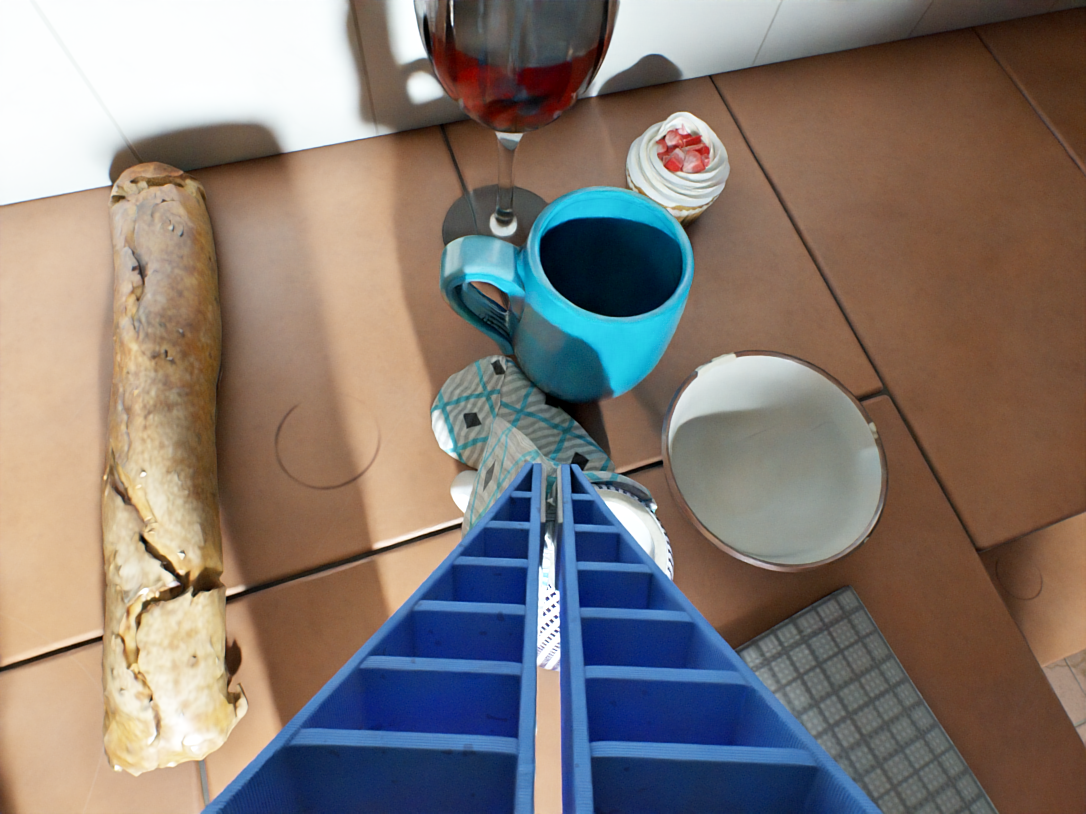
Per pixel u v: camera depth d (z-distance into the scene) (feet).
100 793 0.950
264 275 1.293
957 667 1.132
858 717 1.067
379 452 1.180
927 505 1.240
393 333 1.271
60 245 1.276
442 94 1.401
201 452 1.056
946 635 1.151
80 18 1.033
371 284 1.308
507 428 0.719
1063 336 1.418
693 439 1.193
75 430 1.144
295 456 1.163
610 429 1.238
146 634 0.899
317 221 1.351
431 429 1.205
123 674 0.887
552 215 0.982
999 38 1.772
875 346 1.364
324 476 1.154
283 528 1.114
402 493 1.156
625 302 1.244
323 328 1.262
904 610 1.161
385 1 1.171
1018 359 1.385
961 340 1.389
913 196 1.530
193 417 1.064
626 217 1.056
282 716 1.009
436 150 1.450
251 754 0.986
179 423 1.040
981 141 1.618
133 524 0.955
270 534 1.109
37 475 1.109
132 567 0.931
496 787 0.263
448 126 1.480
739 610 1.134
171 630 0.916
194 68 1.169
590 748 0.259
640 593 0.380
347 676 0.287
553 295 0.922
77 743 0.971
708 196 1.321
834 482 1.147
